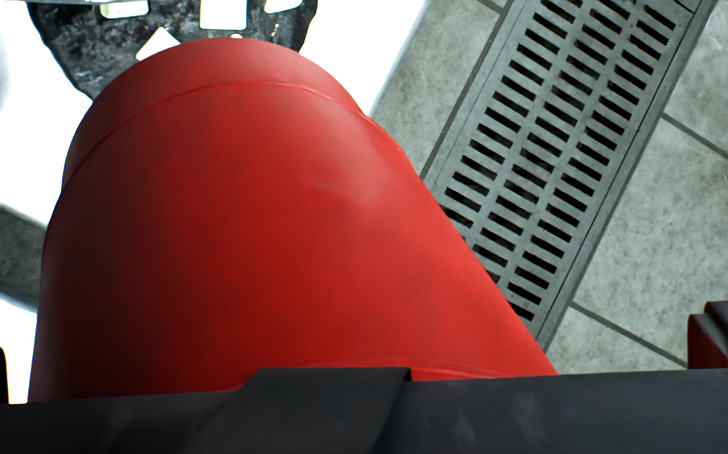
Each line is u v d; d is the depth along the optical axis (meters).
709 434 0.104
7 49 0.447
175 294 0.209
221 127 0.265
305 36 0.487
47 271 0.264
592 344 1.604
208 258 0.216
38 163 0.455
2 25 0.446
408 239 0.228
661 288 1.638
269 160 0.249
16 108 0.450
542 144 1.625
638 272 1.621
